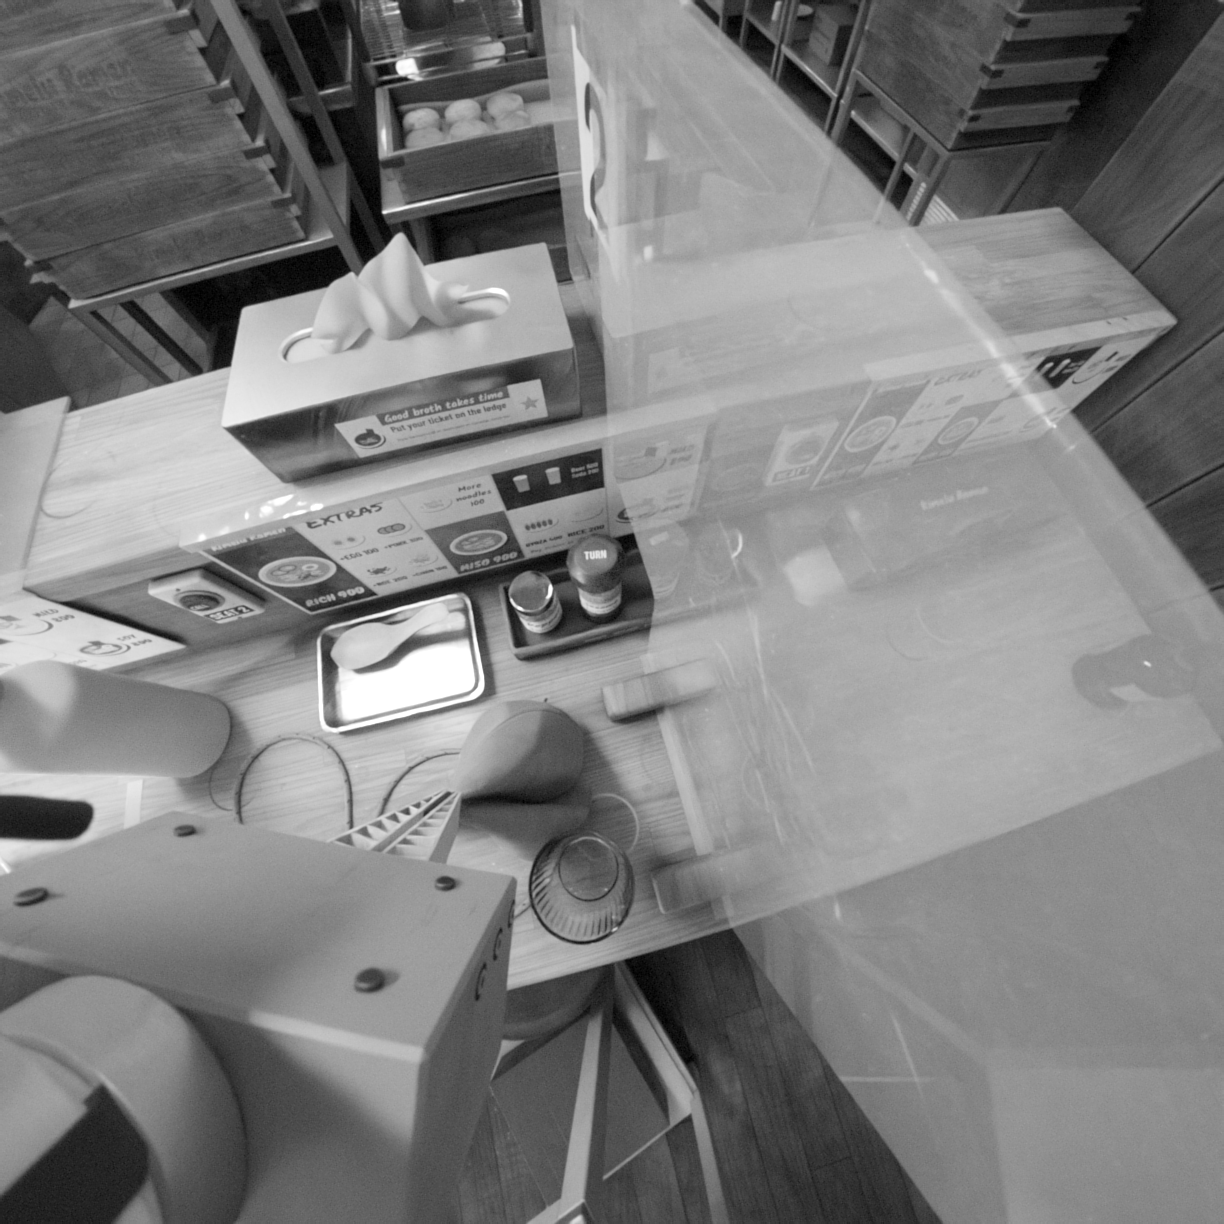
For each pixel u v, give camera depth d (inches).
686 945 44.99
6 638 15.42
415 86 41.82
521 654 19.27
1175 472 17.45
